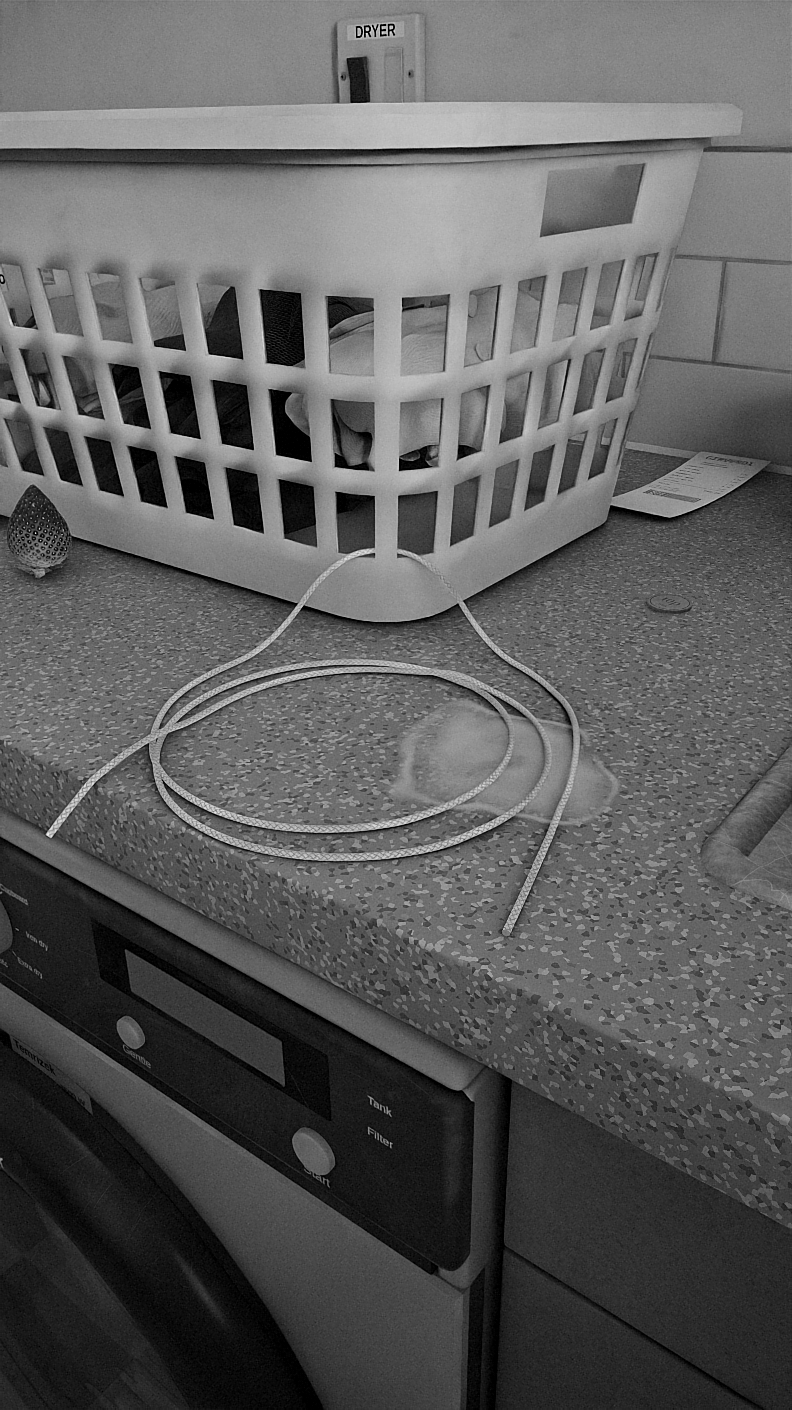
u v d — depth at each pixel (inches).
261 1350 22.83
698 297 33.44
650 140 23.06
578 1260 17.71
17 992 25.22
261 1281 22.92
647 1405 18.02
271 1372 22.80
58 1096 24.61
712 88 31.36
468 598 25.24
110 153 21.22
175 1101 22.43
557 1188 17.36
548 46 33.71
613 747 19.18
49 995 23.66
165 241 21.63
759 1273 15.36
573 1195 17.18
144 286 35.46
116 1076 23.50
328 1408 23.23
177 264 21.74
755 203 31.48
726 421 34.33
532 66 34.23
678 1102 12.91
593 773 18.38
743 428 34.09
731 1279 15.74
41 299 24.86
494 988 14.13
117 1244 22.94
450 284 19.76
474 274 20.09
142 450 30.51
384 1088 17.35
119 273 22.88
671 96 32.10
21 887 22.54
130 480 26.20
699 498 31.50
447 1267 18.22
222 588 25.97
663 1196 15.96
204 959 19.44
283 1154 20.07
